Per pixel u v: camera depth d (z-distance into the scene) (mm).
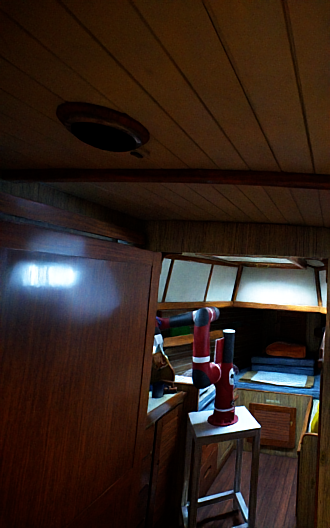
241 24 308
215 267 2862
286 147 577
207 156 659
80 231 1062
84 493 995
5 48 378
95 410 1021
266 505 2359
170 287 2454
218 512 2267
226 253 1331
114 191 976
